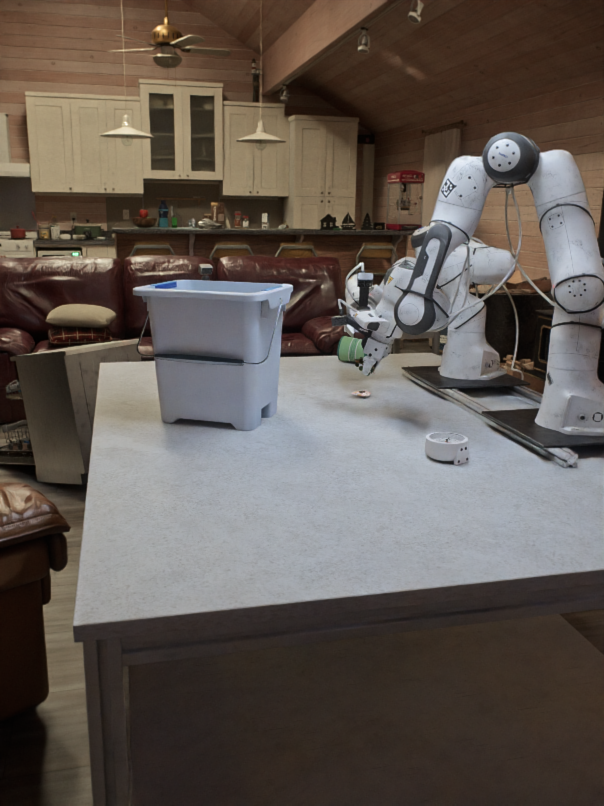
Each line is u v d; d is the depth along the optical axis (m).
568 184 1.629
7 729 1.869
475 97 6.711
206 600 1.028
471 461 1.620
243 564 1.134
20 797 1.654
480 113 6.804
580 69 5.265
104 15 8.505
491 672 1.731
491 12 5.191
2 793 1.665
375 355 1.915
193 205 9.230
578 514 1.341
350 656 1.785
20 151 8.638
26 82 8.482
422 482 1.490
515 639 1.867
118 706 1.015
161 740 1.494
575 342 1.687
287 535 1.238
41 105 8.263
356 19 5.588
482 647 1.830
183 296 1.736
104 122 8.453
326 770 1.420
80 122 8.401
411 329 1.763
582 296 1.594
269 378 1.888
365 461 1.611
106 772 1.048
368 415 1.976
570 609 1.152
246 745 1.483
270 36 8.152
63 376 3.276
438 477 1.519
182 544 1.199
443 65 6.439
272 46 8.386
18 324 4.742
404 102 7.826
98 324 4.422
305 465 1.580
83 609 1.000
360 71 7.667
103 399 2.103
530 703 1.623
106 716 1.027
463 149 7.160
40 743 1.822
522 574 1.115
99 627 0.971
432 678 1.705
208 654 1.028
